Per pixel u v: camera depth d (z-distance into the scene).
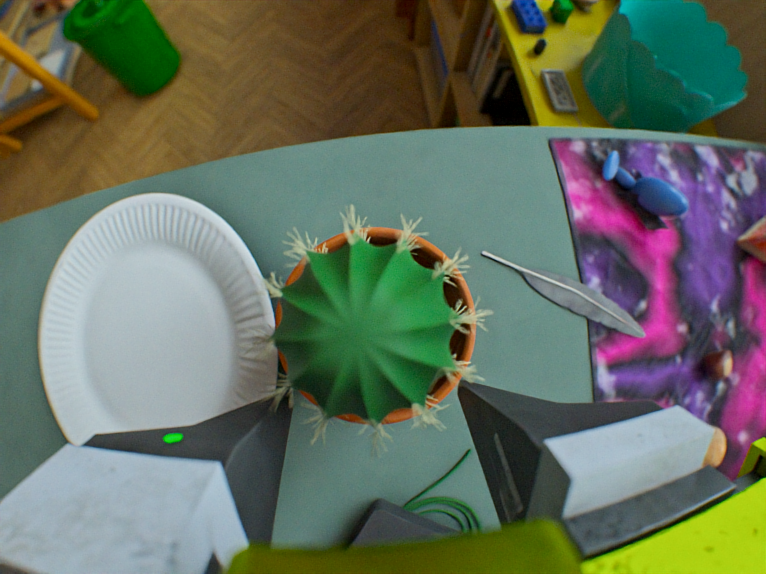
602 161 0.238
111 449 0.052
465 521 0.205
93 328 0.214
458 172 0.235
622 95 0.315
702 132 0.372
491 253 0.228
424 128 1.053
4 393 0.203
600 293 0.224
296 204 0.230
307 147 0.235
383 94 1.067
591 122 0.365
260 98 1.060
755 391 0.217
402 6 0.898
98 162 1.024
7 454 0.196
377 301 0.061
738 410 0.215
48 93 0.855
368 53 1.090
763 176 0.246
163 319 0.217
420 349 0.064
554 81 0.360
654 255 0.230
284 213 0.229
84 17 0.681
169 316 0.217
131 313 0.216
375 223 0.229
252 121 1.048
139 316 0.216
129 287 0.219
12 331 0.211
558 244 0.230
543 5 0.390
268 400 0.097
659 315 0.224
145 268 0.221
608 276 0.227
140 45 0.842
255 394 0.201
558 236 0.231
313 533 0.201
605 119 0.365
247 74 1.073
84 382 0.207
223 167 0.232
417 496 0.205
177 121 1.047
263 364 0.203
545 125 0.362
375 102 1.063
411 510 0.203
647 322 0.223
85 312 0.215
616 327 0.221
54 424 0.203
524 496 0.061
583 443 0.053
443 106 0.842
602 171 0.237
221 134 1.040
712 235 0.234
